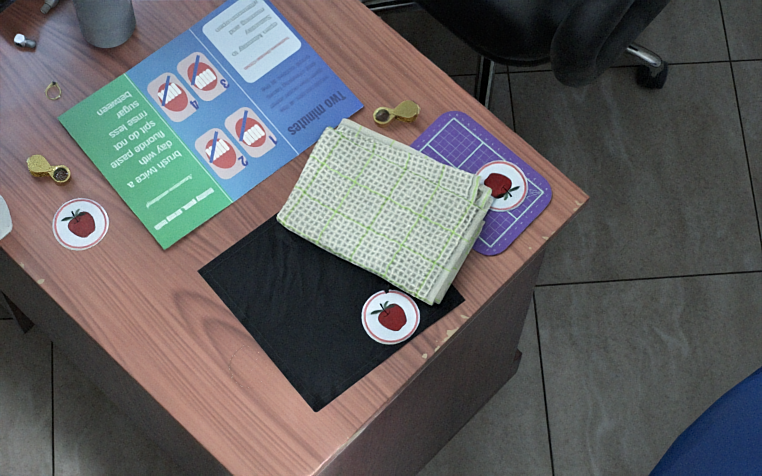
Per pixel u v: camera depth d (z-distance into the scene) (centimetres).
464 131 215.1
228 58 218.7
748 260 289.4
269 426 200.7
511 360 268.1
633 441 277.2
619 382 281.0
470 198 210.3
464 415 270.0
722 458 224.5
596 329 284.4
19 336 282.8
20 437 276.2
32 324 282.4
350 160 211.2
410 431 241.8
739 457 224.4
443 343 204.8
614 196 293.6
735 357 282.8
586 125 298.6
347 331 205.1
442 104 216.8
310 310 206.1
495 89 301.0
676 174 295.3
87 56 218.8
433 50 303.8
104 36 216.3
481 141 214.6
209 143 214.3
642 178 294.9
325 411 201.5
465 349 230.3
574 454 276.3
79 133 214.0
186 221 209.8
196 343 204.4
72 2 221.8
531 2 246.6
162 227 209.3
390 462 247.0
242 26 220.2
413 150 213.4
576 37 234.4
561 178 213.1
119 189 211.1
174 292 206.8
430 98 217.1
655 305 286.2
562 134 297.9
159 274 207.7
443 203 208.9
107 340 204.4
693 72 302.9
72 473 274.1
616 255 289.5
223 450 199.5
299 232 208.0
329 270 208.0
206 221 210.4
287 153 213.9
